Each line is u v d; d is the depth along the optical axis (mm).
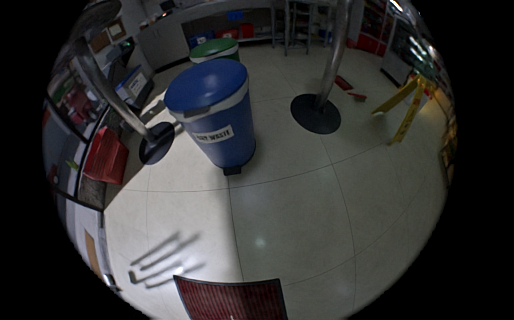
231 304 215
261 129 814
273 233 472
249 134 541
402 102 851
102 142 501
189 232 488
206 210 561
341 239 379
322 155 666
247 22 1778
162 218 525
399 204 341
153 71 1687
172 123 940
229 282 320
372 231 335
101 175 436
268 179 632
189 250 426
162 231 477
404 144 562
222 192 613
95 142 541
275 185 610
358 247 313
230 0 1040
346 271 244
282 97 969
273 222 504
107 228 383
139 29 1059
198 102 295
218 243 458
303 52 1536
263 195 587
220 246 448
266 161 690
